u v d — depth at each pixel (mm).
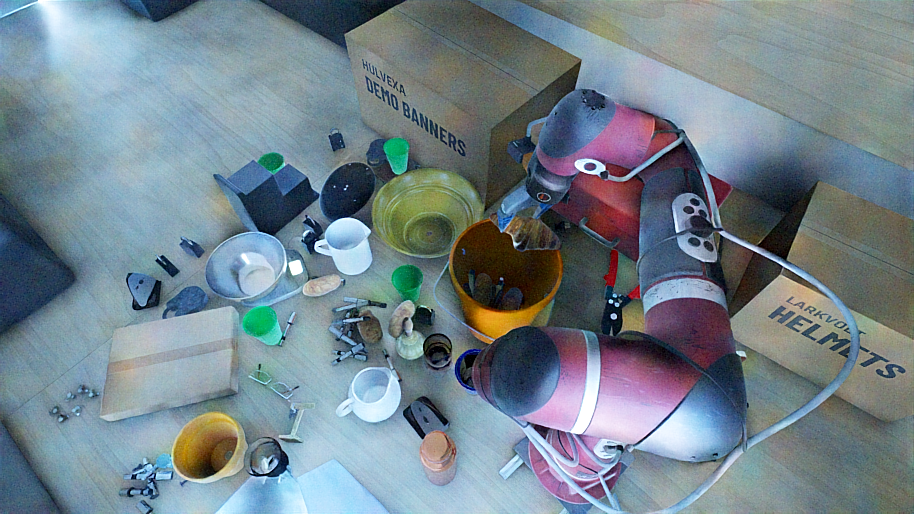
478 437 1153
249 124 1750
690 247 555
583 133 677
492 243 1234
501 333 1179
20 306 1283
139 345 1231
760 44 1250
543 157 757
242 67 1932
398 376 1214
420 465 1120
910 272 1052
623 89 1616
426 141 1507
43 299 1322
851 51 1134
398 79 1399
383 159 1618
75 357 1267
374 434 1158
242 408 1193
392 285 1382
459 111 1283
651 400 443
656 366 457
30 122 1760
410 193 1472
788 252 1085
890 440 1146
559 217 1514
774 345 1212
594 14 1496
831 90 1213
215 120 1763
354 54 1490
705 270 544
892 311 1001
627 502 1076
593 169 733
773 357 1245
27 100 1827
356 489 1081
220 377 1186
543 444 561
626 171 1405
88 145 1695
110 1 2199
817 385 1219
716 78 1381
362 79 1553
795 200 1477
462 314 1331
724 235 555
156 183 1597
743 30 1254
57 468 1119
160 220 1513
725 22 1270
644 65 1510
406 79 1369
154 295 1349
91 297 1364
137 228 1496
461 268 1212
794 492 1086
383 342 1287
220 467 1108
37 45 2017
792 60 1226
